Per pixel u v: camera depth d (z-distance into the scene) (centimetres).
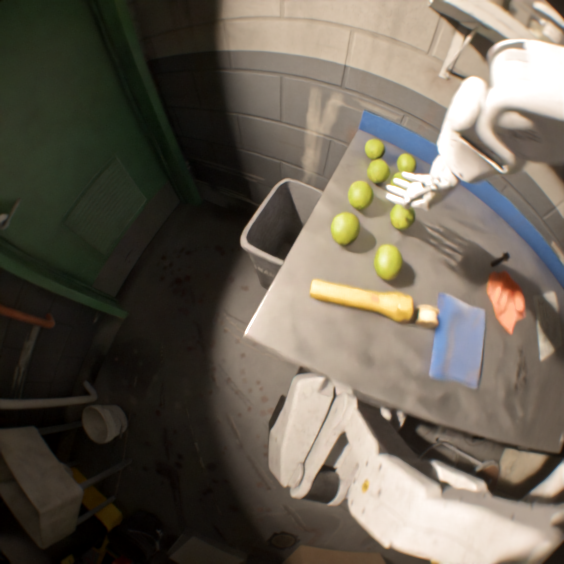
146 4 26.1
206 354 121.8
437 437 96.8
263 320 38.3
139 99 71.0
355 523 79.2
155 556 56.5
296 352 36.4
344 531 77.1
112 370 116.8
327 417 76.7
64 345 82.2
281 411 91.3
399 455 35.9
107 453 95.4
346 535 75.4
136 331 126.0
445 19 13.0
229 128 83.3
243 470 98.0
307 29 33.3
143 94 67.4
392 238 43.4
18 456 28.4
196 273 138.4
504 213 44.4
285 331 37.6
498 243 43.3
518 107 5.0
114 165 87.9
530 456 46.2
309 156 79.7
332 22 28.8
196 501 88.2
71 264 87.8
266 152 88.4
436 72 27.8
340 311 38.6
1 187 34.0
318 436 74.4
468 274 40.3
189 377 117.2
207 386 115.6
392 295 35.5
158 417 108.1
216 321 128.2
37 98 29.1
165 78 64.0
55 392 77.7
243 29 37.8
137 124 85.6
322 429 74.6
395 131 50.1
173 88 69.1
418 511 15.0
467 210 46.8
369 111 49.7
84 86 45.3
